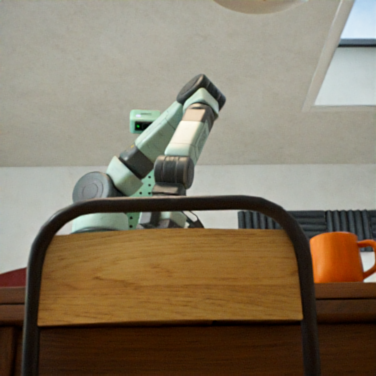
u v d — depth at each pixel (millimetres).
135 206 815
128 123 3733
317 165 4334
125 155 1545
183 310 762
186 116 1405
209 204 815
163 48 3035
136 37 2949
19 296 868
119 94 3423
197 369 892
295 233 803
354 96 3591
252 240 807
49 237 809
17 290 871
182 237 800
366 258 4075
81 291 784
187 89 1515
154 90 3393
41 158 4159
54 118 3658
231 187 4253
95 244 806
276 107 3593
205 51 3066
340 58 3693
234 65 3184
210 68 3205
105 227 1480
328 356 903
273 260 800
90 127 3770
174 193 1241
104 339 905
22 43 2974
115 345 902
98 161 4222
